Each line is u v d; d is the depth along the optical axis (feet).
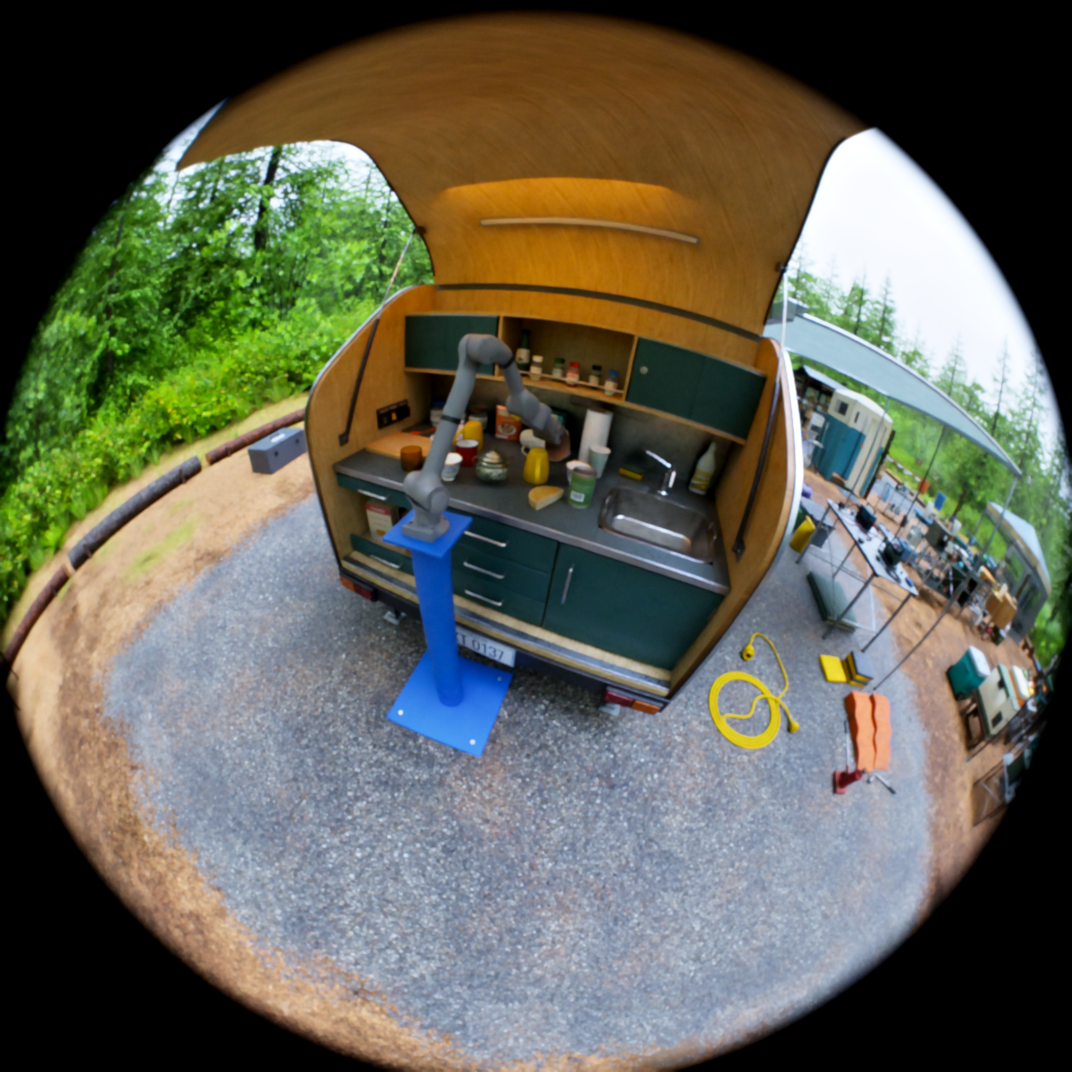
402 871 2.490
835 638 6.060
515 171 1.938
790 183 0.942
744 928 1.650
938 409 2.421
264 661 4.335
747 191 1.318
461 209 2.609
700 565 2.903
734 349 3.196
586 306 3.590
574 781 3.767
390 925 1.833
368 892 2.135
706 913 2.037
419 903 2.184
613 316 3.553
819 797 3.108
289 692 4.057
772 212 1.398
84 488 4.781
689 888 2.414
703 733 4.365
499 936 1.962
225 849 1.753
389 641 5.204
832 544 9.973
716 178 1.344
